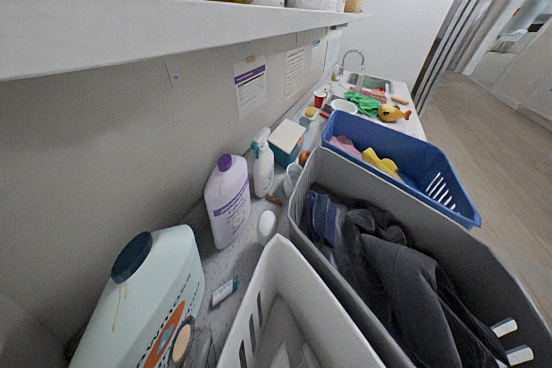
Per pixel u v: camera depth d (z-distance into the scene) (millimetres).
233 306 334
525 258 1076
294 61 729
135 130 264
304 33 767
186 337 205
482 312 315
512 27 5948
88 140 226
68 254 248
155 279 235
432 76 1190
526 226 1211
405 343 303
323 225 376
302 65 828
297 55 743
